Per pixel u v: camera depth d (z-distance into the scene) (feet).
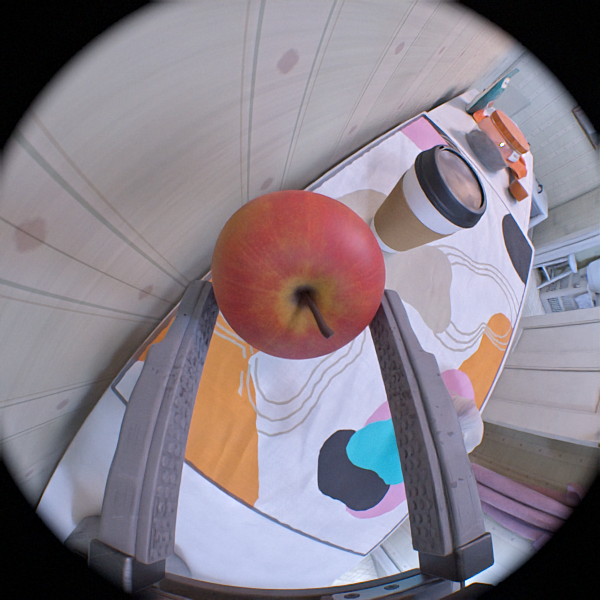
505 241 0.938
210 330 0.282
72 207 0.172
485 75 1.514
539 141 3.380
